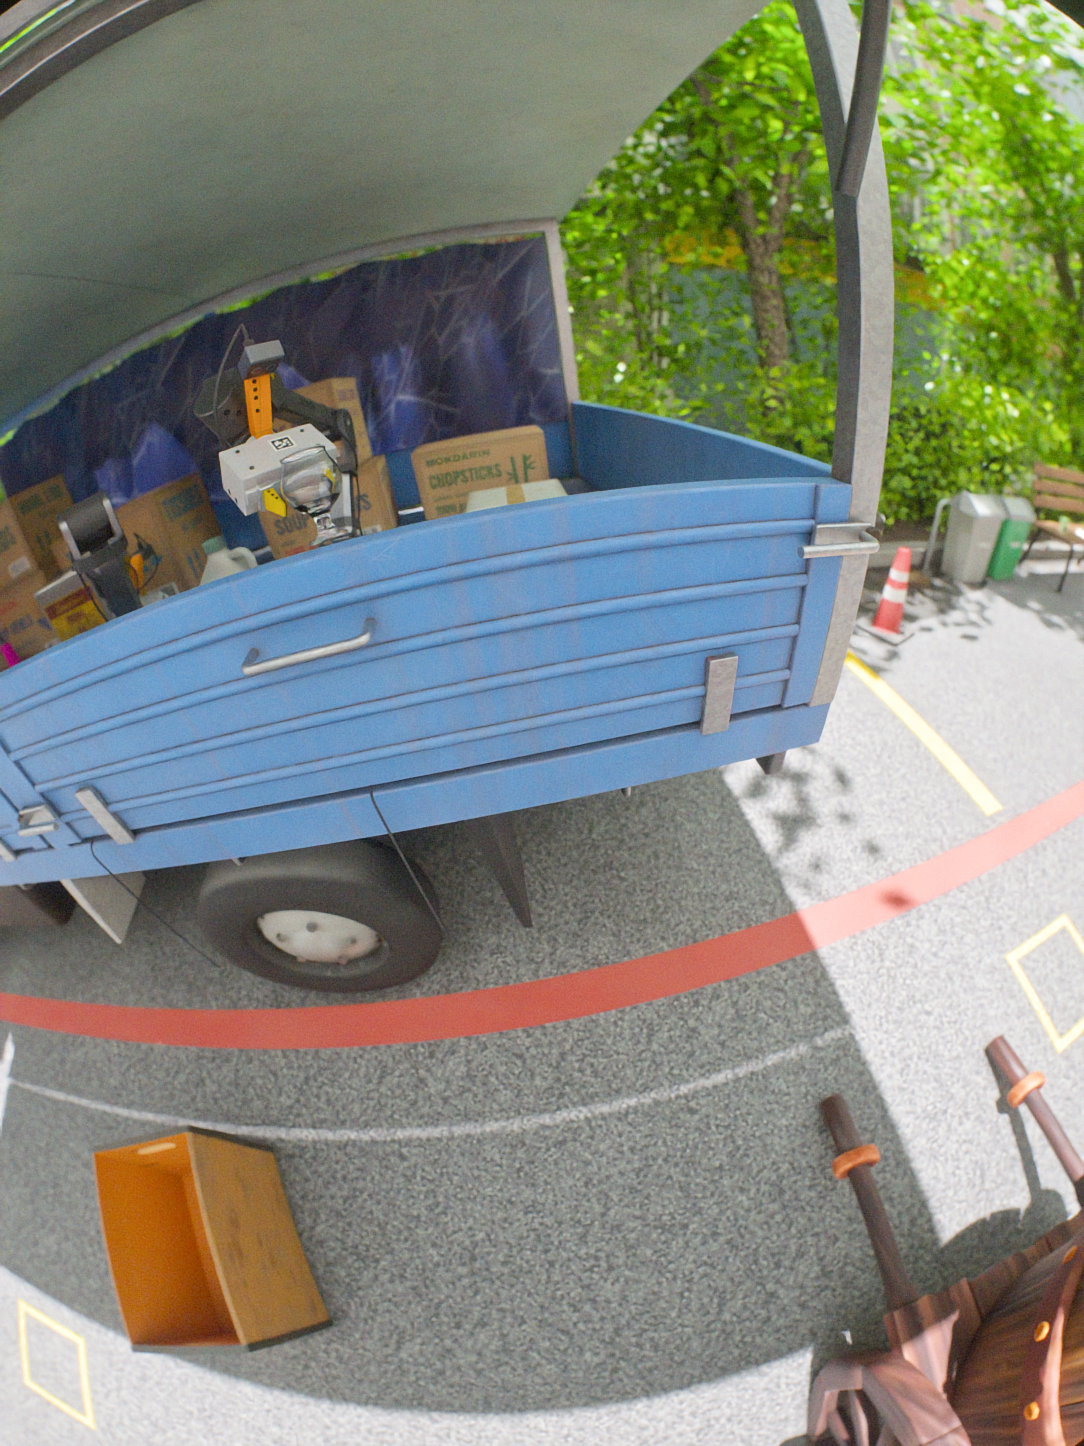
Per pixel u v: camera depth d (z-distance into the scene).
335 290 1.257
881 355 0.356
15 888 0.841
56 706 0.474
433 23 0.201
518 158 0.706
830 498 0.459
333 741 0.586
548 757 0.666
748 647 0.587
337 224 0.914
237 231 0.734
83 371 1.148
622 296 2.571
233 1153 0.714
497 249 1.244
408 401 1.576
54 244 0.365
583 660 0.562
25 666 0.431
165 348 1.208
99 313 0.796
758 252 2.411
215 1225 0.511
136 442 1.402
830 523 0.473
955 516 2.384
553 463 1.839
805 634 0.576
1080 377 2.666
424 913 0.991
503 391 1.613
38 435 1.220
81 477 1.410
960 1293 0.265
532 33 0.245
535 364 1.534
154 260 0.677
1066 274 1.984
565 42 0.269
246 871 0.839
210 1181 0.590
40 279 0.444
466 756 0.634
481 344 1.482
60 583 0.890
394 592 0.474
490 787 0.679
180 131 0.268
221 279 1.017
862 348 0.353
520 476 1.490
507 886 0.877
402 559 0.459
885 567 2.779
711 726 0.648
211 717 0.534
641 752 0.679
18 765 0.511
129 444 1.394
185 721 0.530
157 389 1.299
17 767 0.509
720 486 0.455
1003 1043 0.719
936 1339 0.210
